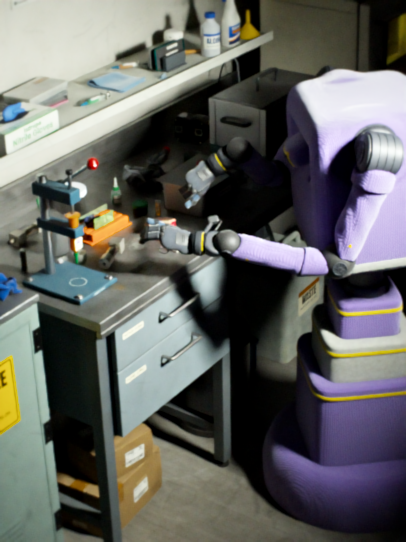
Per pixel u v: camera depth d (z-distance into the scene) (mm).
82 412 3090
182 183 3293
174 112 3868
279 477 3424
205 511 3458
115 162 3666
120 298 2907
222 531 3374
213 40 3562
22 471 2948
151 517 3438
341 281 3305
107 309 2860
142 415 3090
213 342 3311
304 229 3128
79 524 3374
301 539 3334
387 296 3222
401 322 3310
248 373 3770
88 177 3569
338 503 3304
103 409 2973
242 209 3357
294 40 3827
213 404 3546
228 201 3399
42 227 2926
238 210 3352
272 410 3920
